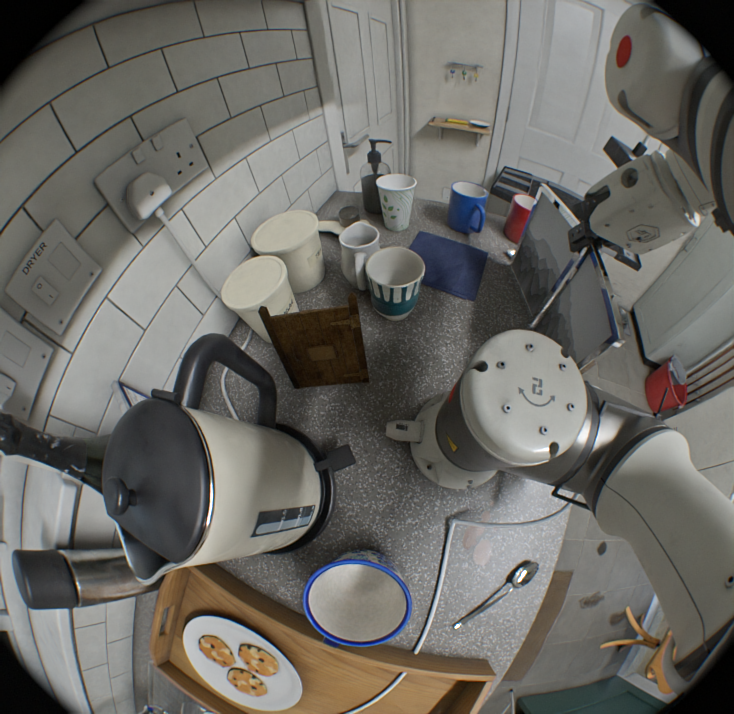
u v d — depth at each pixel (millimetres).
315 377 353
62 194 87
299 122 367
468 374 149
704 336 678
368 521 284
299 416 352
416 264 346
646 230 125
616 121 466
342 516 289
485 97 731
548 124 711
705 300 569
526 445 121
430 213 537
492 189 888
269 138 325
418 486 299
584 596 669
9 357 73
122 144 121
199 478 114
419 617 217
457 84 718
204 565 236
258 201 377
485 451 144
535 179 986
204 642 174
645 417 112
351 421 343
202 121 197
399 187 465
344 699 144
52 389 132
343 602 217
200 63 127
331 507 276
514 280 428
